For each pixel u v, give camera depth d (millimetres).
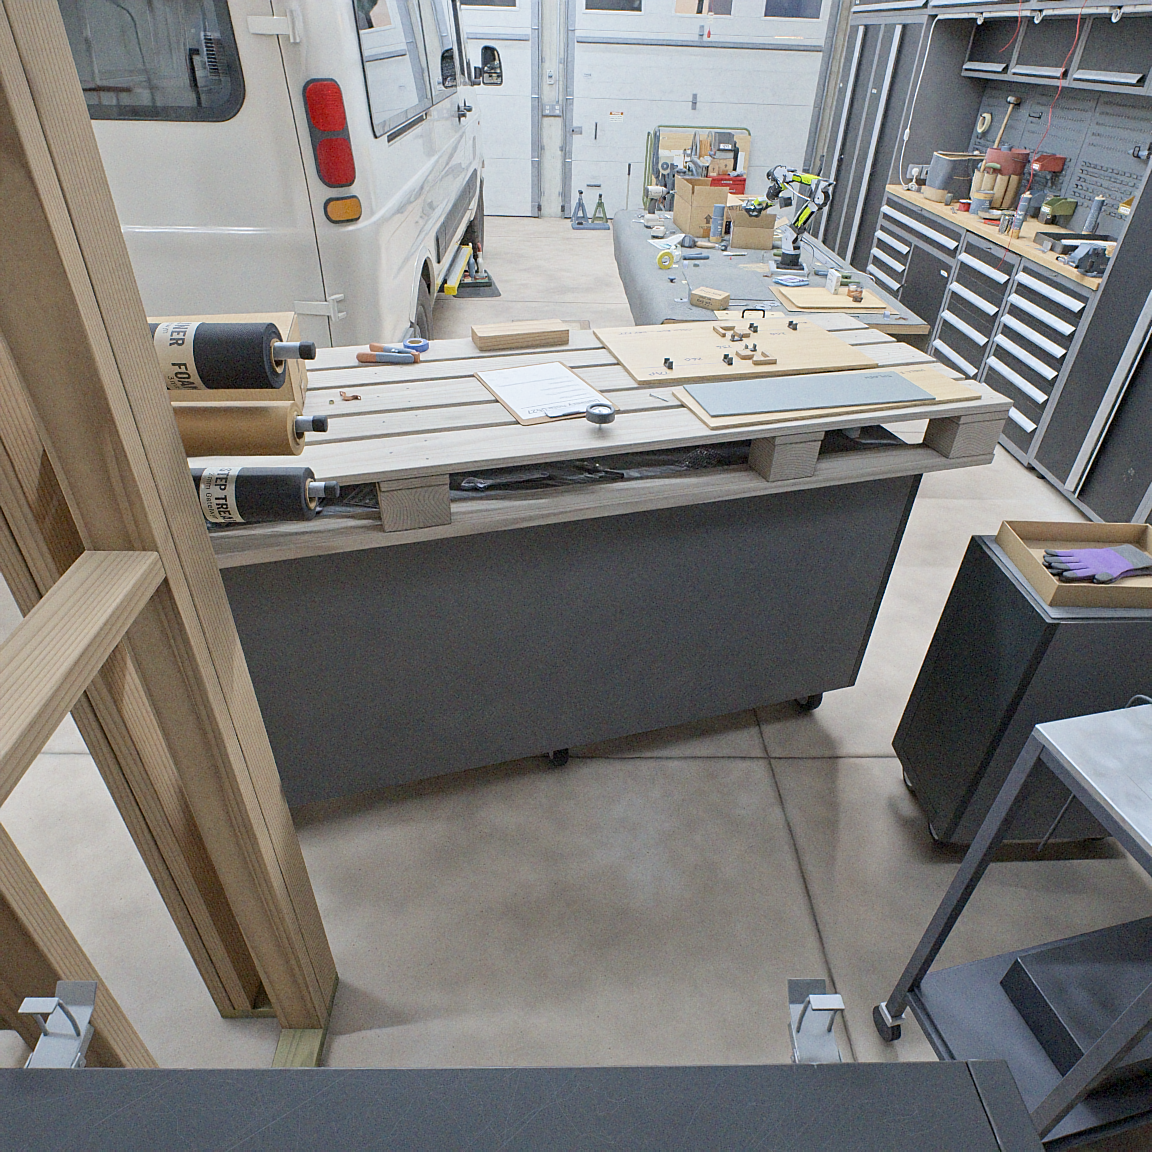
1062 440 3648
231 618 1131
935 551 3298
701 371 1832
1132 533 1755
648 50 8043
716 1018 1699
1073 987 1455
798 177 3738
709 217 4536
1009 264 4088
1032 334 3859
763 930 1871
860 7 6070
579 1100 375
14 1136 355
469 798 2168
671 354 1924
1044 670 1604
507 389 1725
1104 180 4095
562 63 8151
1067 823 1920
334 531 1477
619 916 1890
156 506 911
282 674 1685
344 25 2519
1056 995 1442
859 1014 1714
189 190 2515
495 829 2086
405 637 1729
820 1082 384
